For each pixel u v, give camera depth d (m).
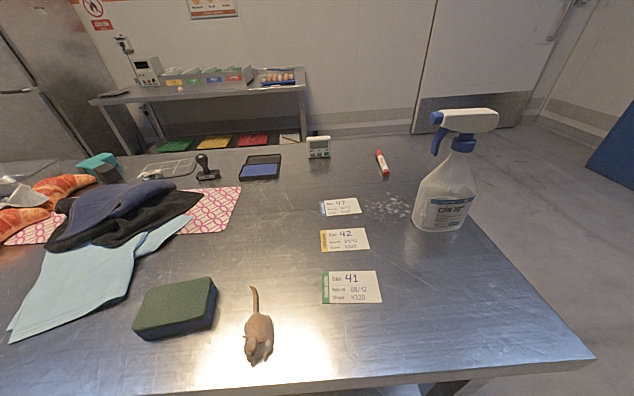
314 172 0.654
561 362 0.271
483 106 2.720
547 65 2.584
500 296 0.338
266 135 2.536
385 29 2.305
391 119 2.860
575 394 0.872
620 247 1.389
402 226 0.463
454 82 2.544
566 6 2.184
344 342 0.300
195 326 0.318
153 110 2.548
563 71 2.608
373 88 2.636
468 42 2.321
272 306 0.345
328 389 0.286
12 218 0.502
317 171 0.657
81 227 0.477
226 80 1.938
